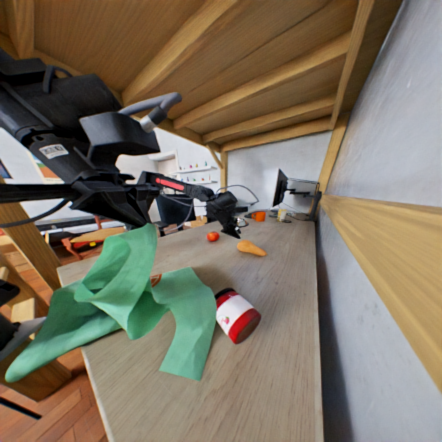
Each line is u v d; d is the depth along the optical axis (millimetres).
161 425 130
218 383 159
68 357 614
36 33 543
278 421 133
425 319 62
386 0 444
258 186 1782
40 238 693
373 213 139
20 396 497
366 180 315
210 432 127
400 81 288
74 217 2045
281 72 677
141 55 628
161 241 614
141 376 165
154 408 141
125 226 611
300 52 611
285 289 315
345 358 192
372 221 136
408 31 330
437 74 175
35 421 443
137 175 2761
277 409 140
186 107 1013
